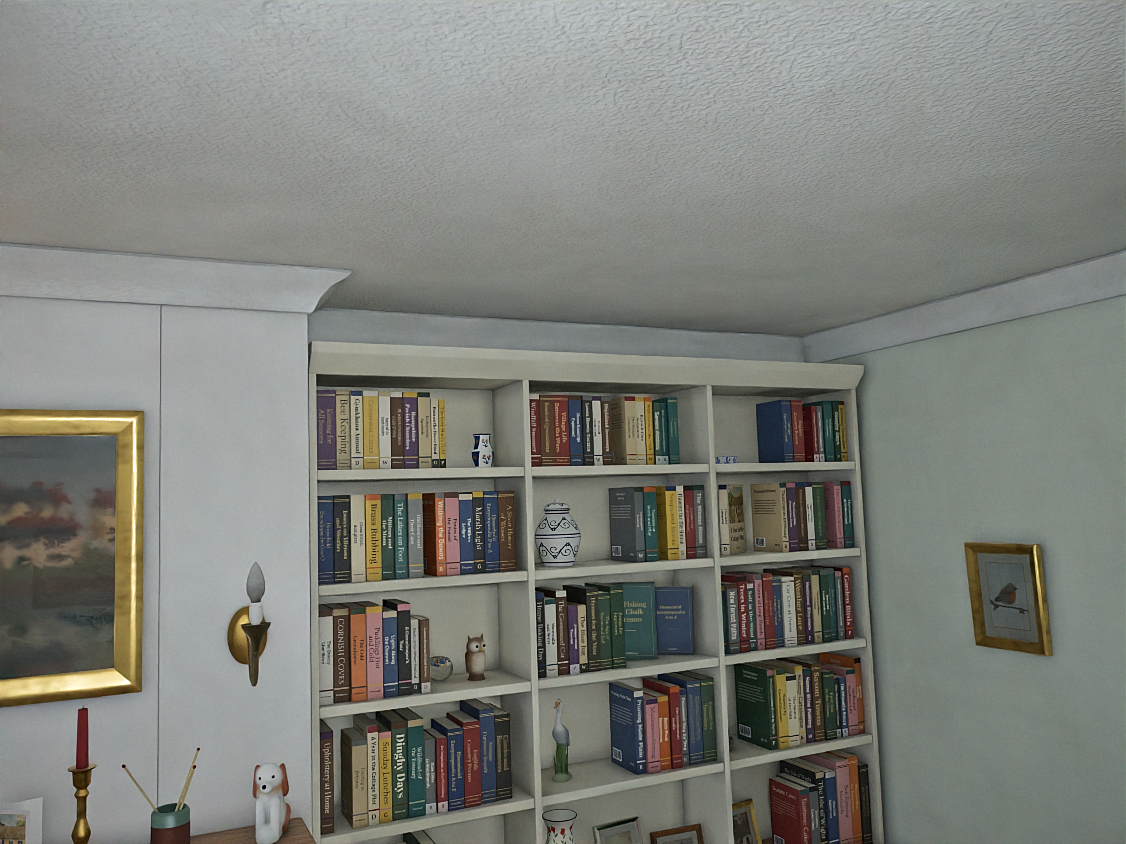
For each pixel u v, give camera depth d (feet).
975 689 8.192
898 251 6.557
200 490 6.211
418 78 3.648
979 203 5.509
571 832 7.953
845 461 9.444
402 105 3.889
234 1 3.053
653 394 9.272
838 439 9.409
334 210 5.228
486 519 7.684
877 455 9.293
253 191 4.872
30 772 5.632
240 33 3.258
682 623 8.681
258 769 5.904
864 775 9.136
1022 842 7.748
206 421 6.270
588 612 7.978
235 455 6.330
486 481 8.400
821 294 7.898
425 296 7.458
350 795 7.045
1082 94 4.013
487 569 7.645
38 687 5.642
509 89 3.773
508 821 8.050
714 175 4.870
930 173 4.954
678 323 8.996
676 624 8.692
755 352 9.907
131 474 5.975
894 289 7.800
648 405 8.482
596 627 7.998
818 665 9.043
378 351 7.181
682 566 8.370
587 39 3.385
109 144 4.191
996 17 3.328
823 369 9.132
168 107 3.831
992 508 8.046
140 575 5.942
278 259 6.209
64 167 4.448
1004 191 5.300
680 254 6.435
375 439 7.322
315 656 6.881
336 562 7.107
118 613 5.877
